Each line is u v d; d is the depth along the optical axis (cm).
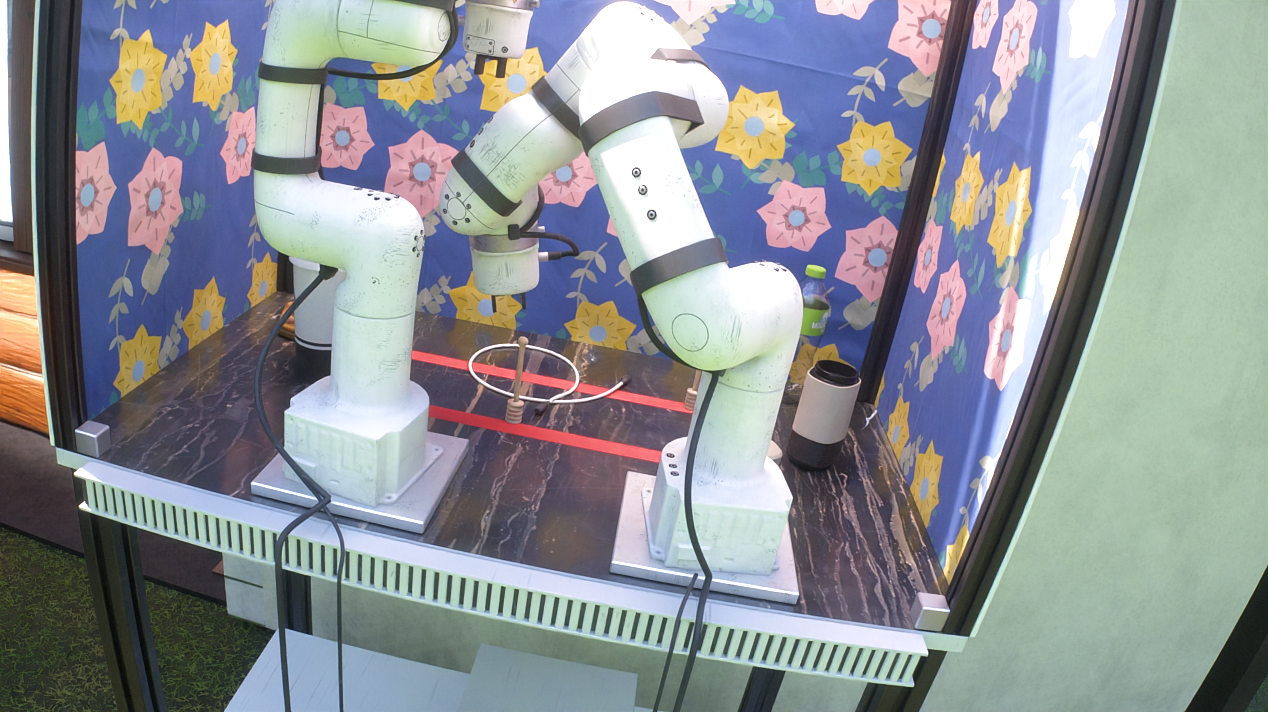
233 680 168.0
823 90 118.9
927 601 79.6
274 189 76.8
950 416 98.1
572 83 80.9
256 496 81.0
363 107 124.6
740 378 78.3
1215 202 131.4
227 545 78.7
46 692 148.3
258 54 109.2
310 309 101.4
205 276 108.8
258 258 124.2
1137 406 146.5
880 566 89.4
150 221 92.3
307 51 72.8
